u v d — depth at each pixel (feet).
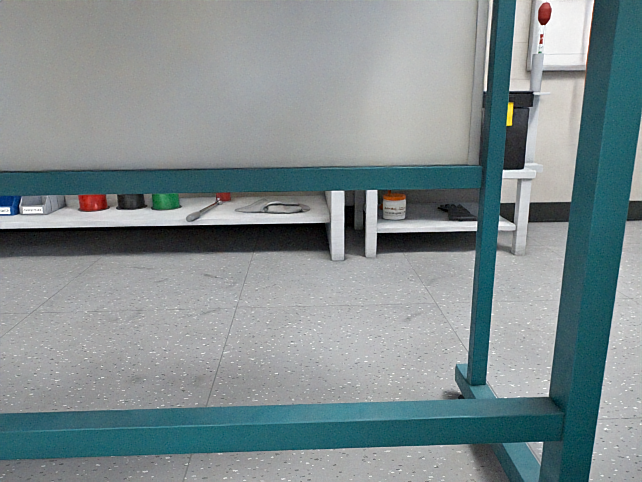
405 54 2.911
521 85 8.101
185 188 2.984
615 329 4.685
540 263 6.545
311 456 3.066
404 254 6.974
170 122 2.956
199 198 8.092
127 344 4.491
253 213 7.001
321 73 2.920
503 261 6.638
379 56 2.909
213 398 3.669
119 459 3.057
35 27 2.802
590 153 1.890
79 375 3.993
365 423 2.090
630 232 7.972
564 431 2.122
